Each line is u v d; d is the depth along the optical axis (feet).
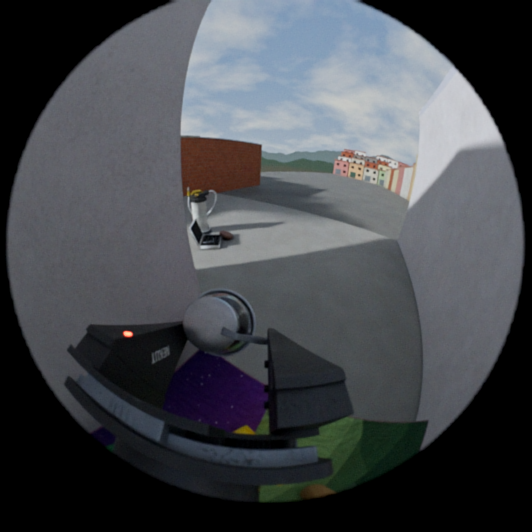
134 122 0.343
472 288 1.378
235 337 0.332
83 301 0.329
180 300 0.849
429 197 4.968
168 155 0.540
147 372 0.179
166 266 0.715
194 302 0.366
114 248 0.454
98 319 0.394
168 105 0.417
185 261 0.818
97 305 0.394
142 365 0.174
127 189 0.442
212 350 0.317
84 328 0.315
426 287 3.927
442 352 1.574
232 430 0.445
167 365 0.251
